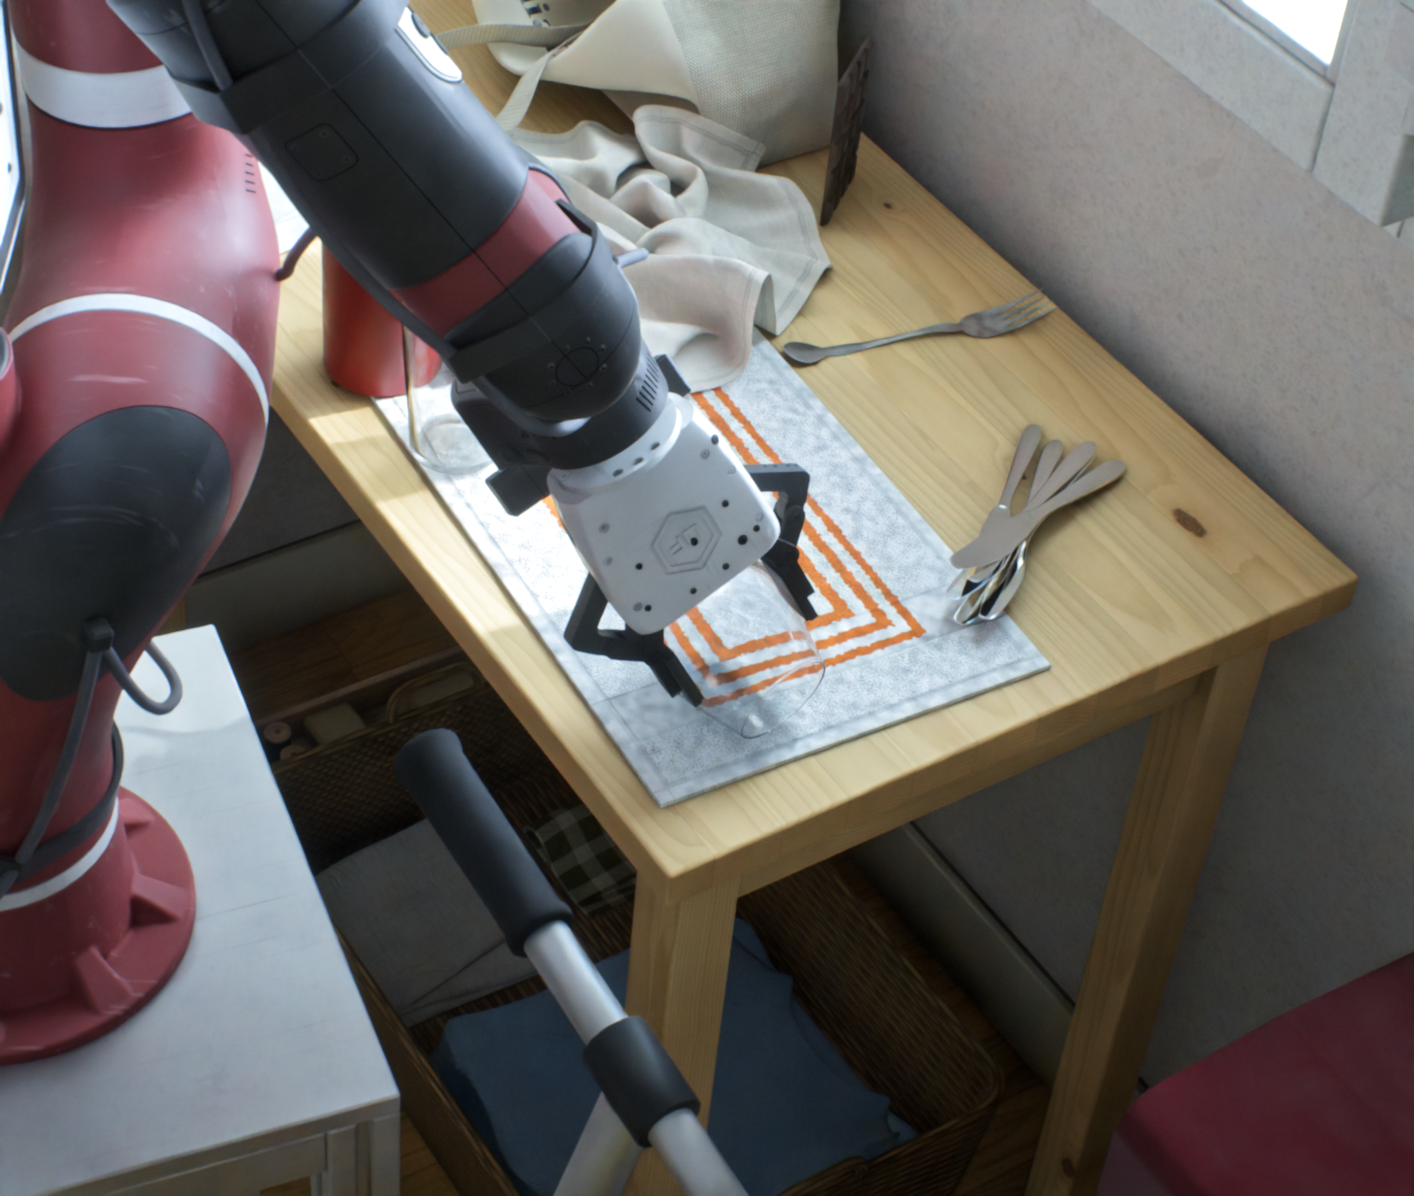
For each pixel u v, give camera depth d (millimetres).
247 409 1333
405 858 2477
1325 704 1900
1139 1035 2098
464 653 2657
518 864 1269
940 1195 2271
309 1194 2242
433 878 2472
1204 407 1906
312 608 2703
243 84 1137
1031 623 1719
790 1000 2404
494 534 1733
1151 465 1839
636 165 2029
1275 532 1800
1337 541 1832
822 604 1710
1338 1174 1567
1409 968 1688
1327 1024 1644
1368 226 1708
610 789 1589
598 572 1498
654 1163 1803
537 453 1460
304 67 1141
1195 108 1811
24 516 1272
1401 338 1716
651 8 1981
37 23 1320
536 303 1243
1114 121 1887
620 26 1987
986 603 1701
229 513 1326
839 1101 2326
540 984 2407
